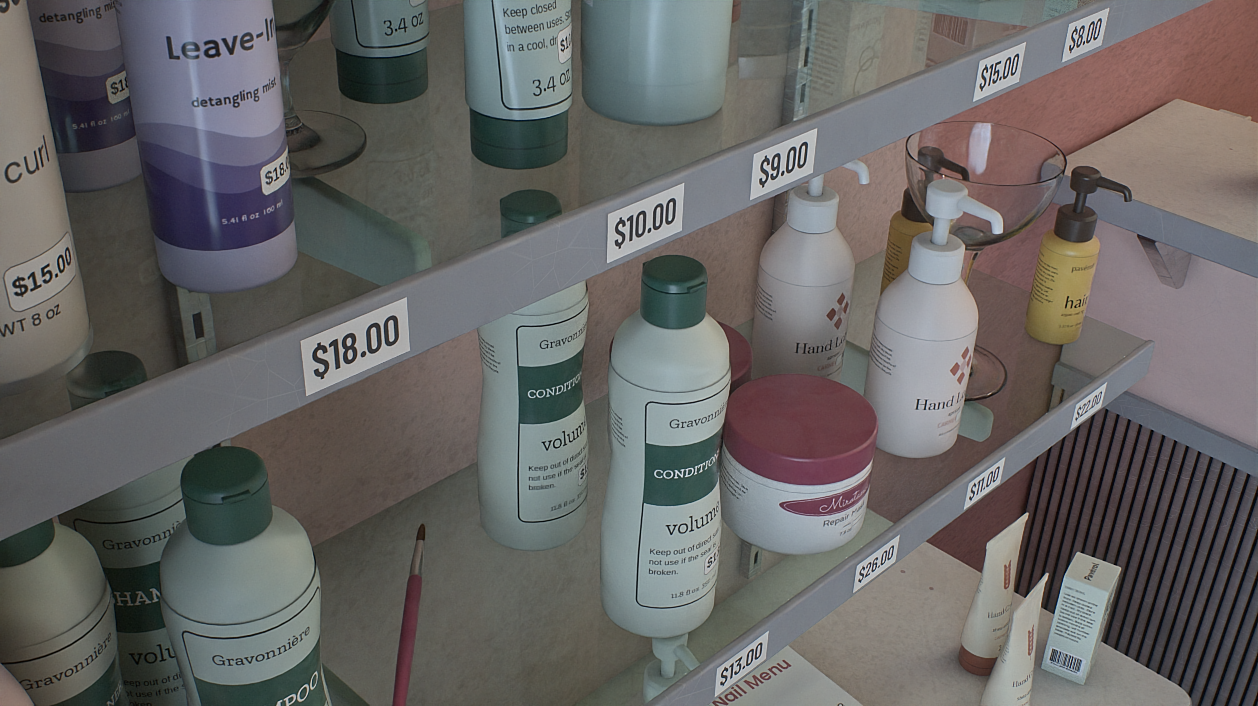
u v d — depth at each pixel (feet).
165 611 1.689
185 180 1.384
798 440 2.475
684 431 2.140
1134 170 4.211
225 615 1.648
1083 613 3.479
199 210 1.400
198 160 1.372
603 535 2.325
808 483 2.457
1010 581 3.482
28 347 1.280
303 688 1.773
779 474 2.458
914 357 2.691
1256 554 4.612
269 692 1.730
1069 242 3.091
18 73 1.187
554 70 1.691
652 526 2.236
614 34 1.806
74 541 1.676
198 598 1.642
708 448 2.191
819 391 2.610
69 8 1.535
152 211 1.433
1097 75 4.282
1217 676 4.894
